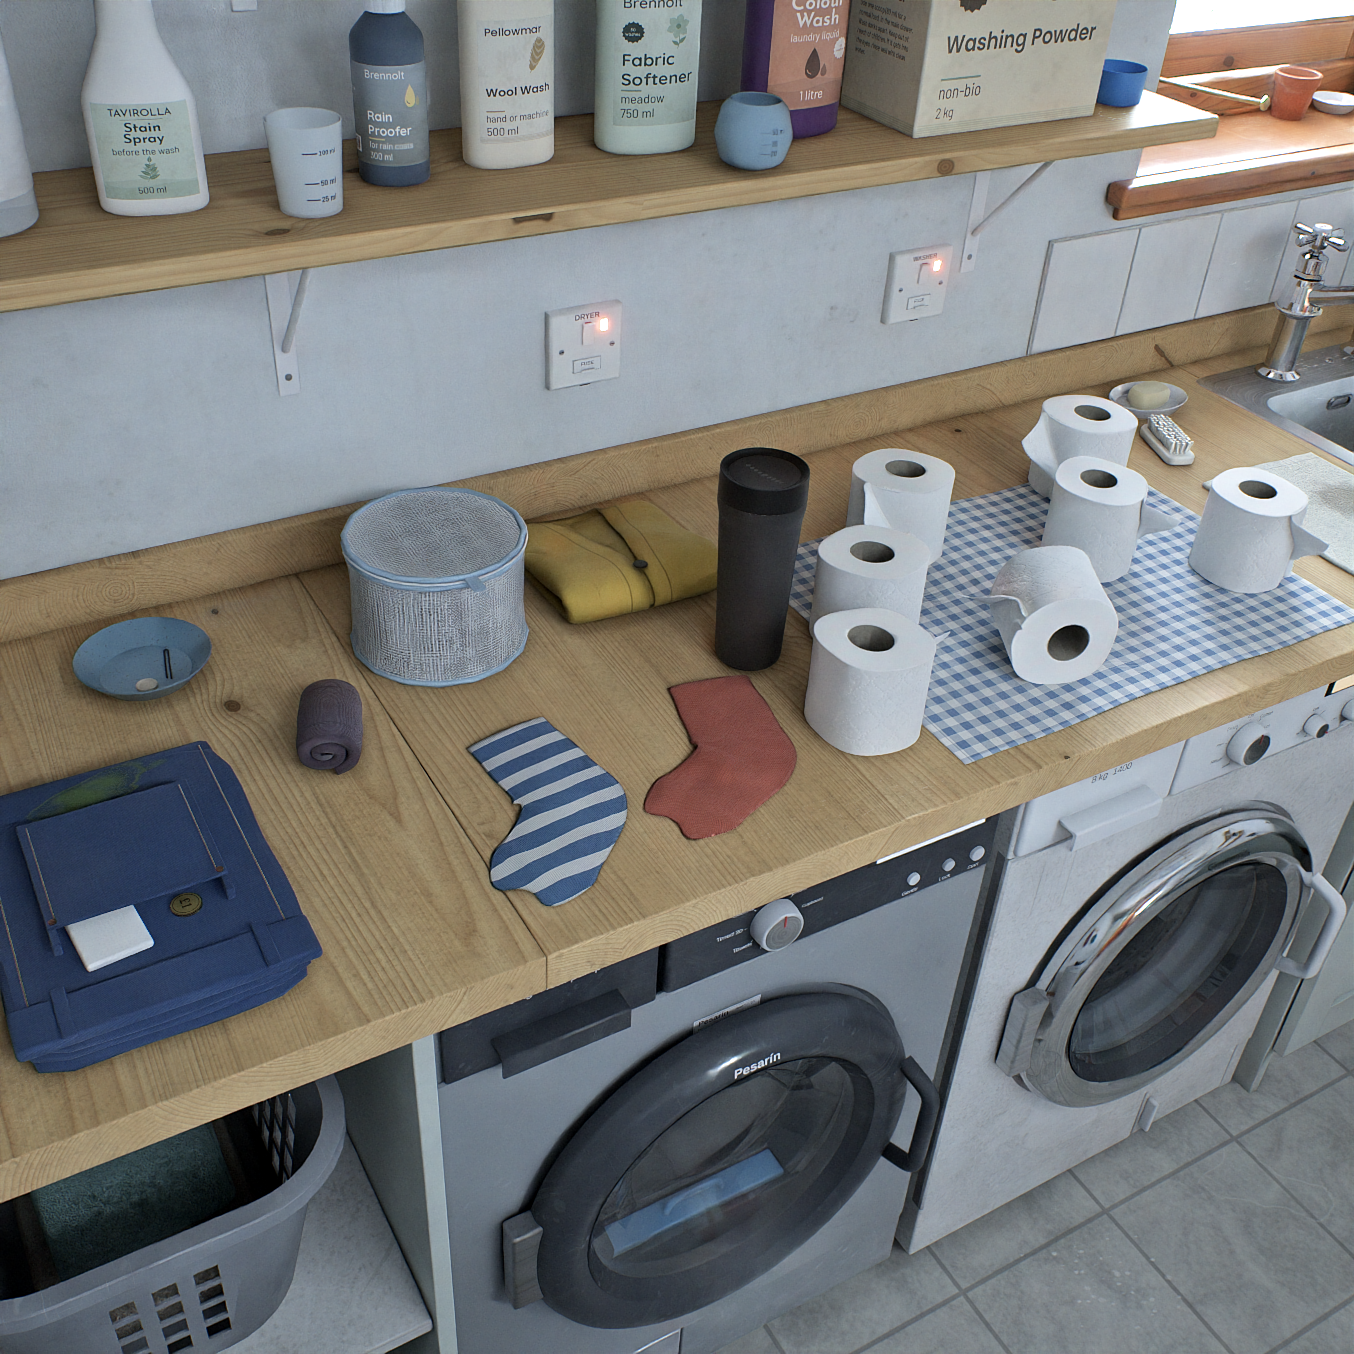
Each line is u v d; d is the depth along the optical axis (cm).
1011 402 192.1
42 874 107.5
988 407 190.4
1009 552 161.6
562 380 155.4
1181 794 157.1
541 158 127.5
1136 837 157.2
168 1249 112.9
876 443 181.6
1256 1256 192.9
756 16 130.8
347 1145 150.1
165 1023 101.2
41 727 129.0
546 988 120.4
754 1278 160.1
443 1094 121.8
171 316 132.0
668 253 155.2
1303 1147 207.3
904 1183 177.7
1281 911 178.7
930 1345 180.7
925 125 139.7
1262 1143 207.5
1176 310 200.8
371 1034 104.7
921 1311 184.2
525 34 120.5
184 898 107.8
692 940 127.2
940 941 150.0
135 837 111.2
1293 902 177.5
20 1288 135.5
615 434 164.7
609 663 141.0
